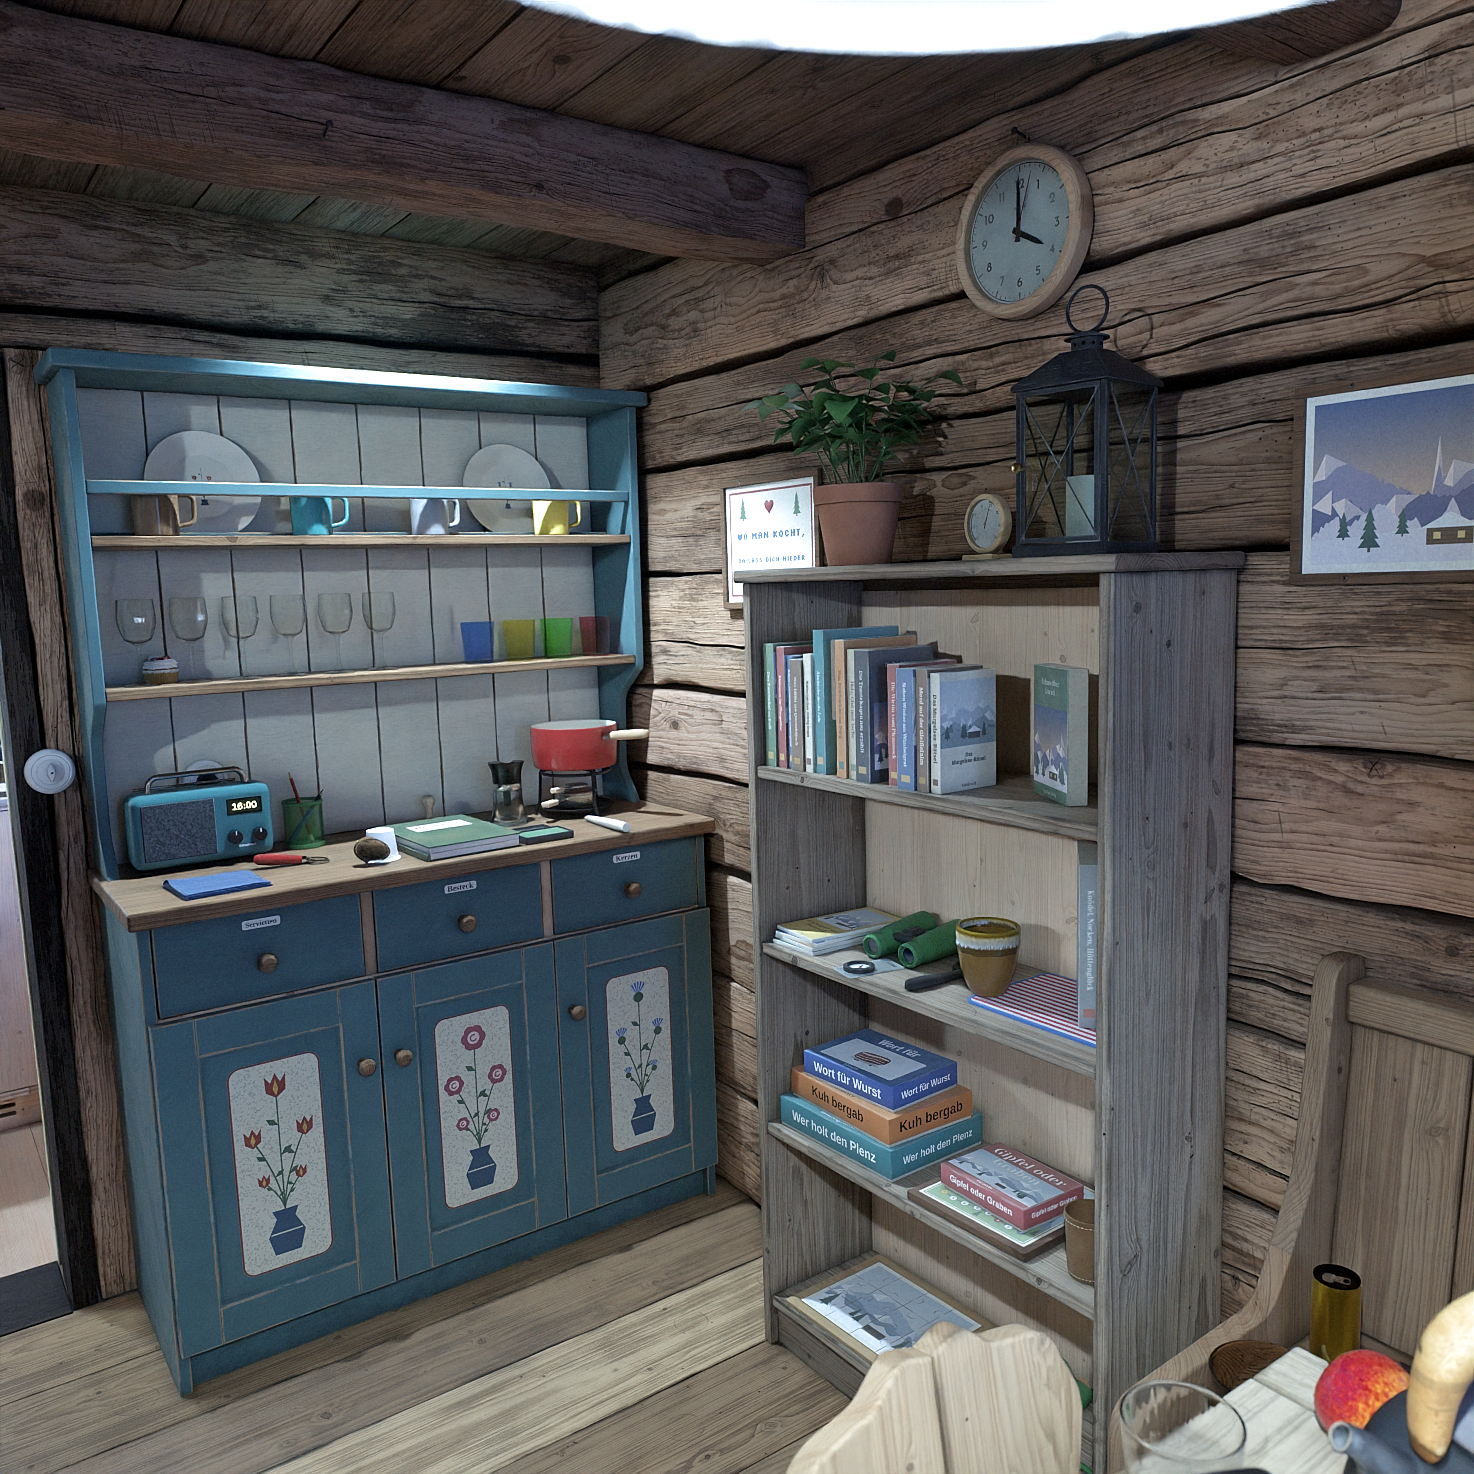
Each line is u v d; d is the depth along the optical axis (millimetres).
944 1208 1866
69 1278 2464
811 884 2231
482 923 2433
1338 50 1465
